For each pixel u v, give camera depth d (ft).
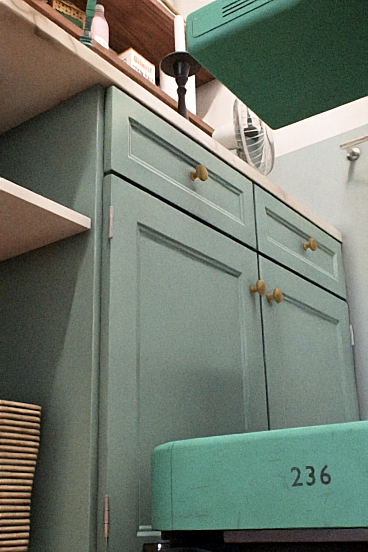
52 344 3.429
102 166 3.622
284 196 5.252
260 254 4.784
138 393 3.362
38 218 3.346
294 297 5.010
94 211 3.499
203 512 2.592
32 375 3.461
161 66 5.061
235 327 4.272
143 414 3.370
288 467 2.441
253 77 3.801
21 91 3.823
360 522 2.242
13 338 3.631
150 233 3.746
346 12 3.329
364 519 2.237
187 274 3.967
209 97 7.542
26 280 3.693
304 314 5.130
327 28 3.435
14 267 3.789
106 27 6.201
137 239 3.636
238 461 2.563
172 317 3.751
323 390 5.102
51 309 3.504
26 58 3.553
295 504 2.389
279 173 6.680
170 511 2.695
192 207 4.140
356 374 5.658
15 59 3.559
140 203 3.714
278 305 4.817
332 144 6.392
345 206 6.135
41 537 3.130
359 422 2.358
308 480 2.384
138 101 3.941
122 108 3.777
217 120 7.378
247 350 4.290
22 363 3.533
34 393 3.416
